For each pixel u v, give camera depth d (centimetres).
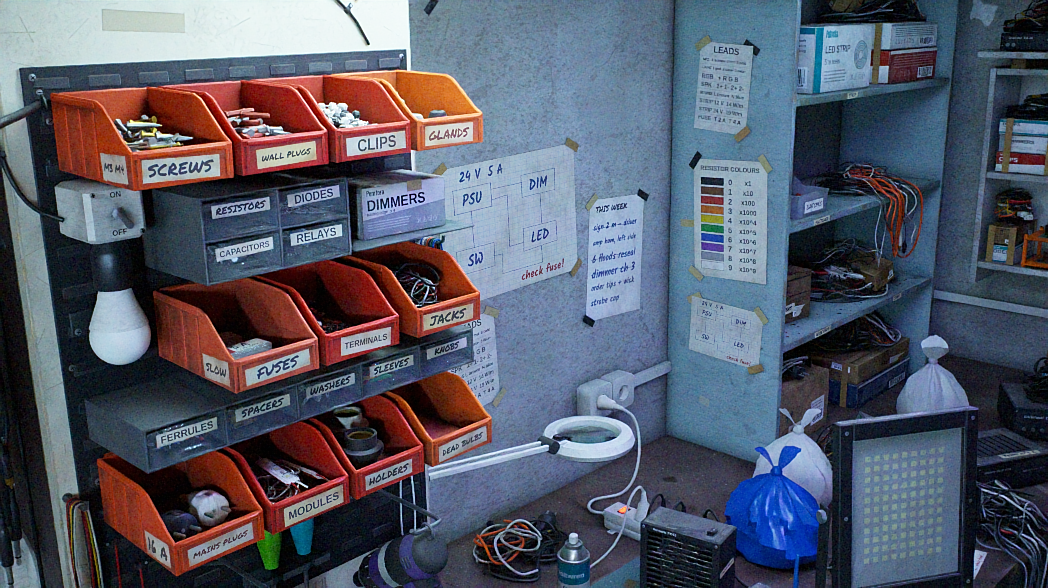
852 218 330.2
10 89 100.3
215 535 105.8
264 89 113.3
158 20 109.9
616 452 196.8
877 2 288.0
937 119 305.4
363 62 129.4
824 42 250.9
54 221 105.1
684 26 253.4
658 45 252.9
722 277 260.3
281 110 111.8
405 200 124.9
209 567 125.6
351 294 123.8
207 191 106.1
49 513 113.0
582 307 248.6
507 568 217.2
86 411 110.7
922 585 172.2
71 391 109.4
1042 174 294.6
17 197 102.4
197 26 113.1
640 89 250.7
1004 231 305.3
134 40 108.3
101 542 114.8
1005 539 221.6
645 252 263.4
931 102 305.6
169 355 113.4
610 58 240.6
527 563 219.0
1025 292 323.9
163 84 111.0
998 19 313.4
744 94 245.6
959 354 342.5
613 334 259.5
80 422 110.7
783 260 247.4
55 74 102.7
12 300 107.7
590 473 260.8
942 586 173.2
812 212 258.9
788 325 271.5
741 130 247.6
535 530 225.3
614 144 247.0
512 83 218.7
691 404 275.4
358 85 119.7
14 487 119.4
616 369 262.9
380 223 123.0
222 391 112.0
